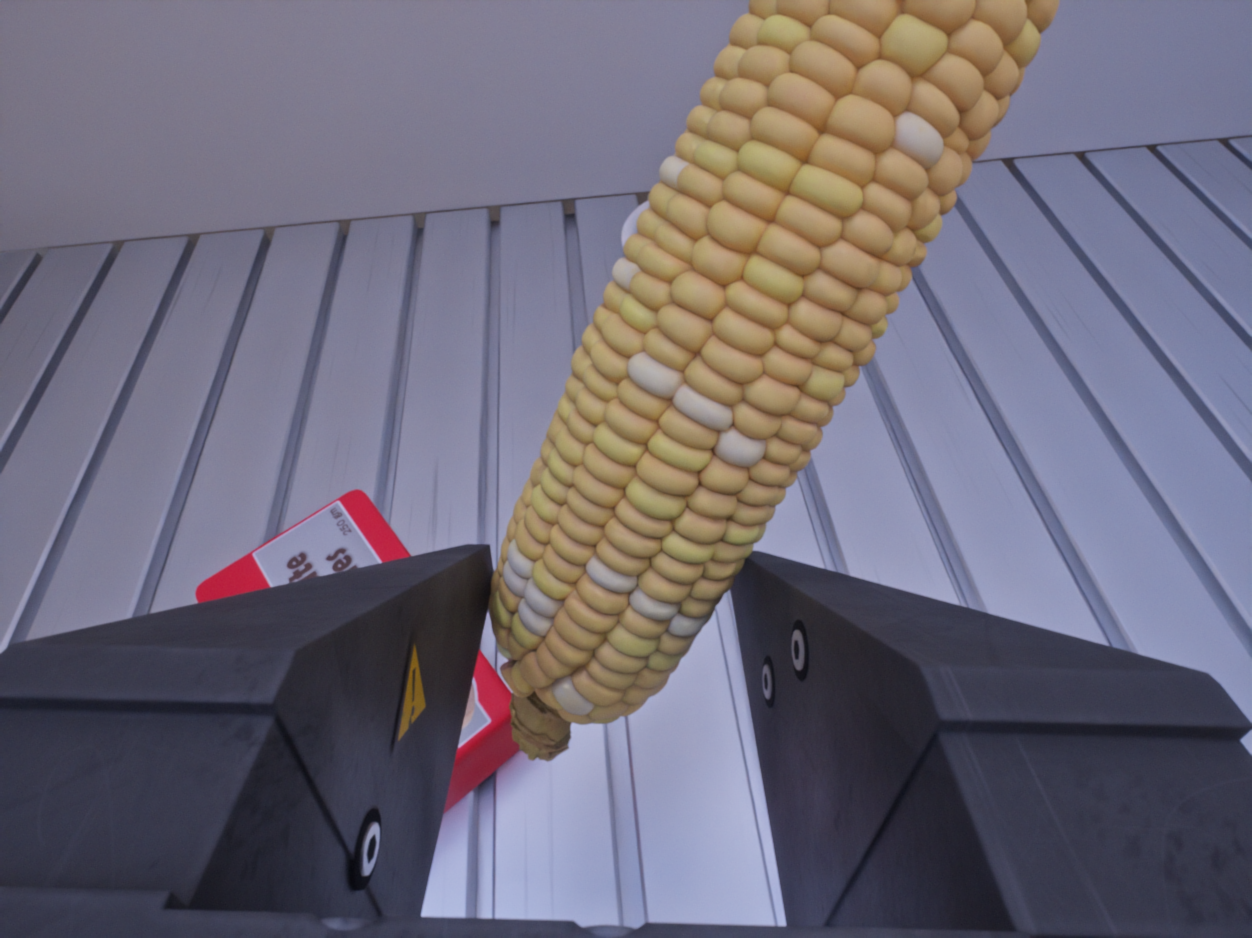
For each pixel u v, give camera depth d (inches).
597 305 17.01
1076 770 2.06
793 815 3.76
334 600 3.15
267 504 13.92
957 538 12.79
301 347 16.58
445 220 19.38
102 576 13.11
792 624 3.87
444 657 4.28
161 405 15.66
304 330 16.94
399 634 3.37
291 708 2.25
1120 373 14.97
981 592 12.14
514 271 17.92
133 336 17.08
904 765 2.36
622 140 18.41
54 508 14.09
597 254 18.18
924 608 3.28
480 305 17.20
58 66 15.69
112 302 17.89
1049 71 17.95
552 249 18.39
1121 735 2.14
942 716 2.11
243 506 13.92
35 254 19.37
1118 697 2.17
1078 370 15.13
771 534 13.01
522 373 15.76
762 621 4.65
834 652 3.13
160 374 16.25
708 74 17.19
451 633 4.45
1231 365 14.97
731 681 11.88
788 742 3.90
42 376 16.51
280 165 18.10
